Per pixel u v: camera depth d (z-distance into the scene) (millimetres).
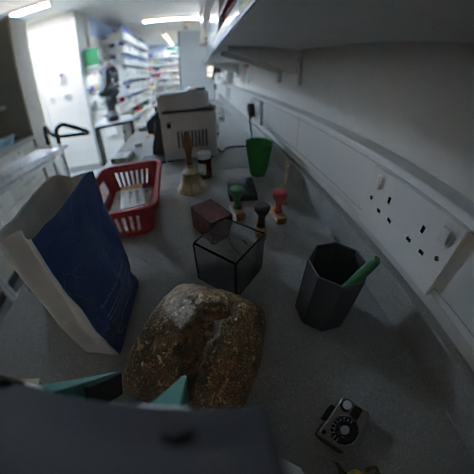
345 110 392
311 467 158
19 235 152
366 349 267
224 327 214
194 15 3145
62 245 176
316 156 446
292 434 188
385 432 177
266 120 741
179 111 705
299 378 242
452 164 204
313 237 465
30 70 1397
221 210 447
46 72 2195
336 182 387
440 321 227
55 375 213
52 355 234
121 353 256
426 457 143
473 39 123
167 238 455
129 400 209
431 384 209
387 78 273
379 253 338
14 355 218
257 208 426
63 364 228
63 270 175
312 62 470
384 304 314
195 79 2921
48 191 220
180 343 196
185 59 2731
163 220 505
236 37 349
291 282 369
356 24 190
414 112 243
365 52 301
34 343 241
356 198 336
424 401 196
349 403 194
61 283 174
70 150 2899
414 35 175
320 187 518
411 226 223
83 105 2608
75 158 2987
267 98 746
